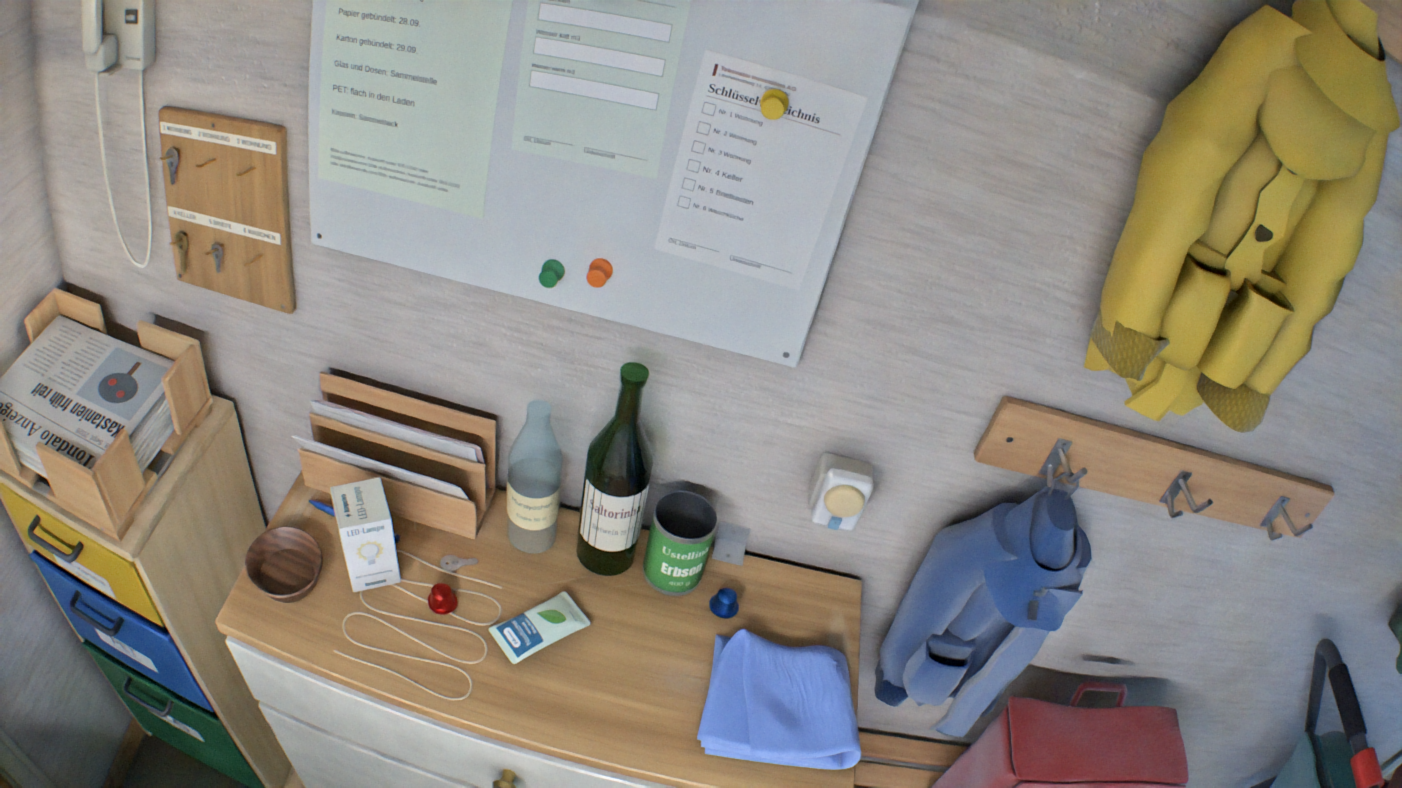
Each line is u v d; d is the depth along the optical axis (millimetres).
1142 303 683
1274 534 1030
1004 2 665
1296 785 1090
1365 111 525
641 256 832
